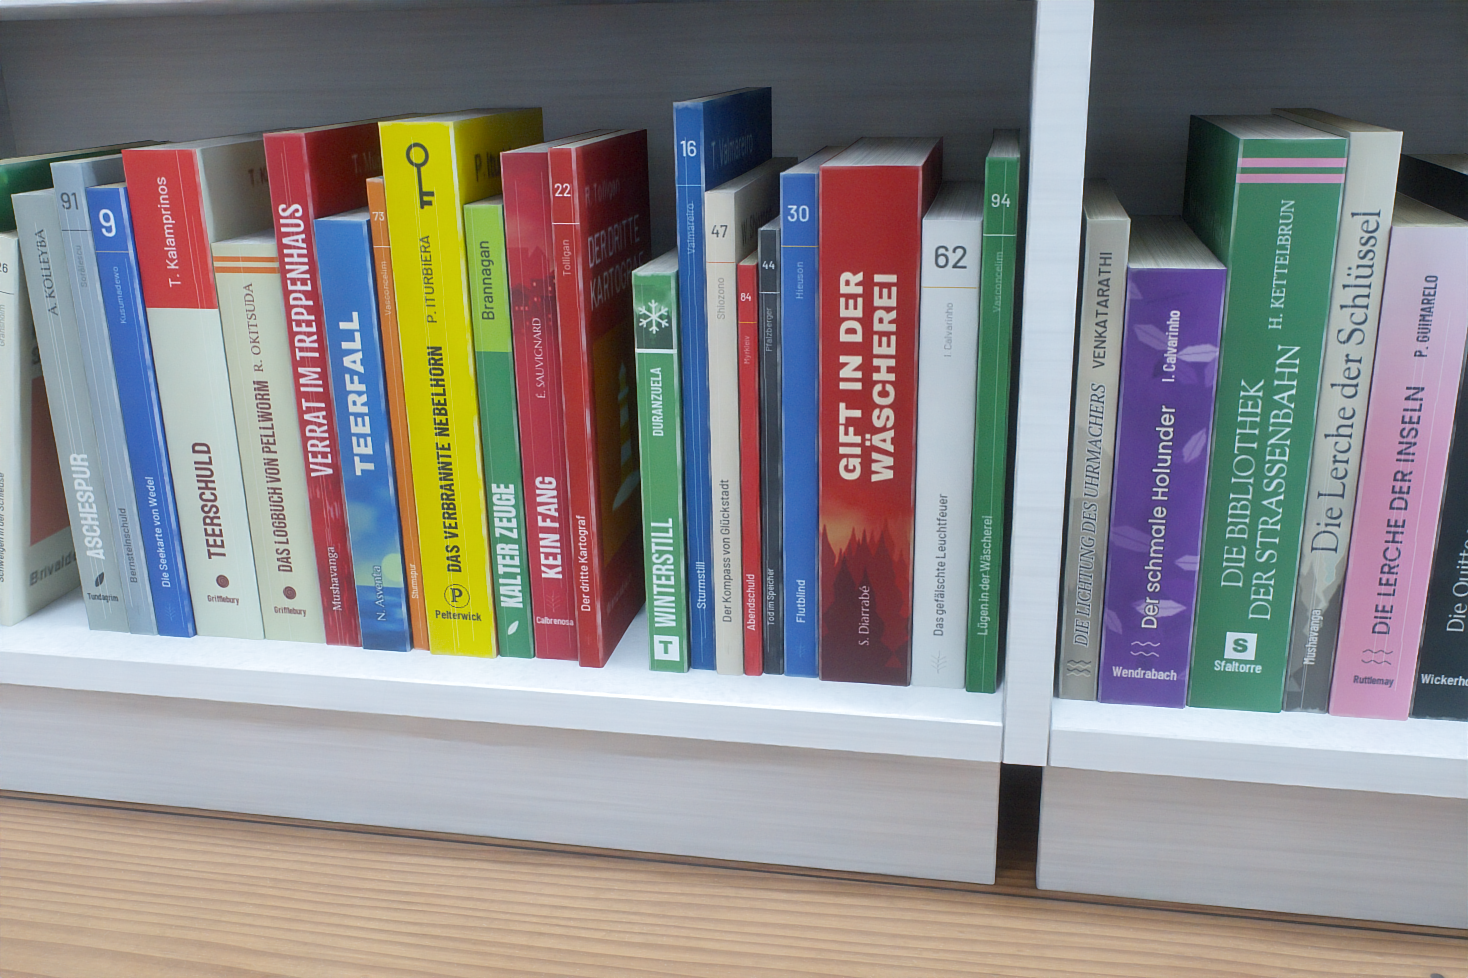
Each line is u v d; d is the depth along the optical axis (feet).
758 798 2.002
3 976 1.820
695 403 1.808
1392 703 1.744
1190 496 1.702
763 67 2.303
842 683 1.881
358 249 1.820
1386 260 1.592
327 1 1.841
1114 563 1.747
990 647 1.822
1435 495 1.652
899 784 1.950
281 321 1.884
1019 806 2.174
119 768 2.216
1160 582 1.744
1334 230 1.578
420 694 1.921
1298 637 1.744
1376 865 1.848
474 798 2.099
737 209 1.729
